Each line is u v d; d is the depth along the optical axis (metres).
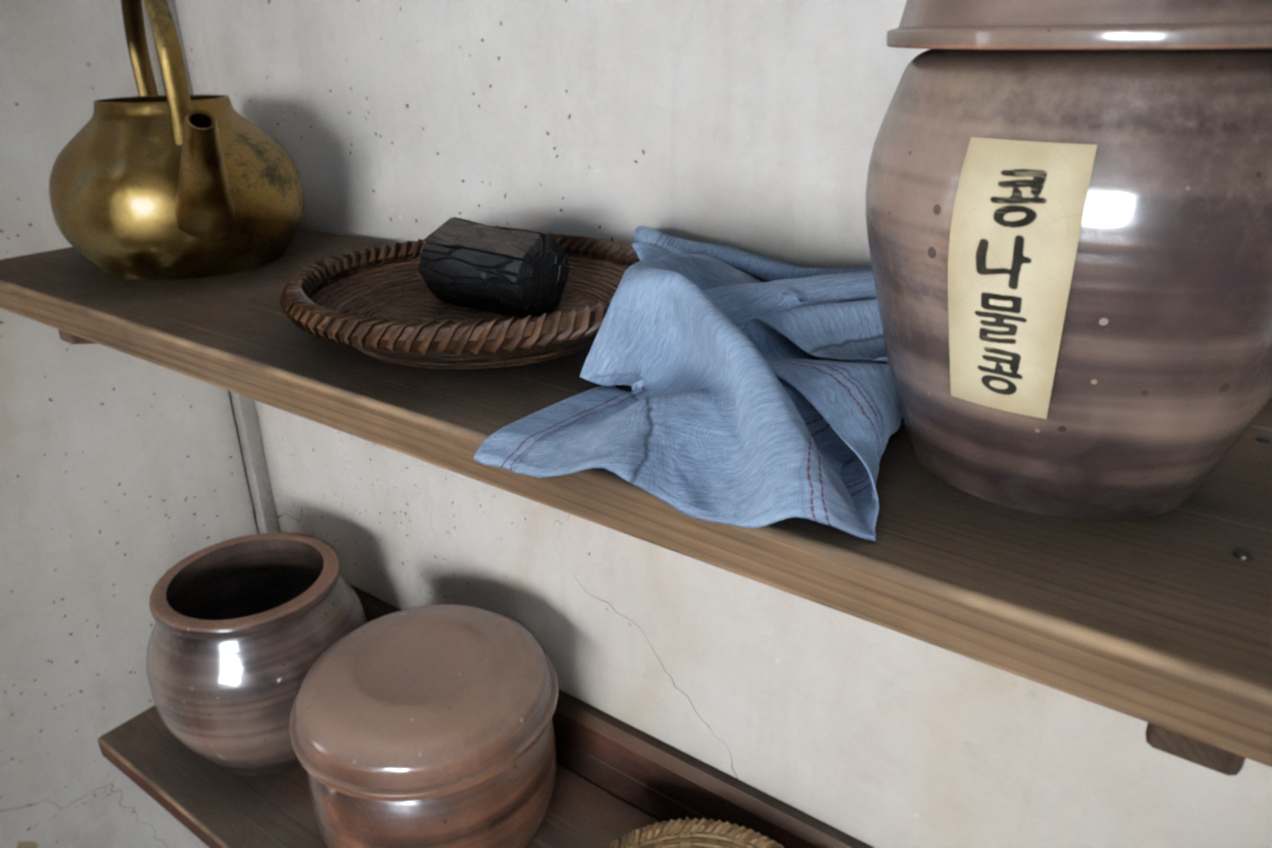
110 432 0.887
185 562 0.848
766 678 0.678
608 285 0.558
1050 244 0.255
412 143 0.708
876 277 0.330
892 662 0.605
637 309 0.413
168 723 0.795
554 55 0.600
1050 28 0.242
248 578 0.918
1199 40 0.227
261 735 0.783
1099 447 0.287
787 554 0.304
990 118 0.263
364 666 0.687
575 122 0.609
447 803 0.637
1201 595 0.268
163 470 0.941
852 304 0.426
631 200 0.603
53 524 0.862
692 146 0.562
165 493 0.948
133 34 0.674
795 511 0.295
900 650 0.598
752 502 0.312
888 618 0.289
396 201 0.742
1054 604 0.265
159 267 0.620
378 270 0.566
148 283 0.625
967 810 0.609
